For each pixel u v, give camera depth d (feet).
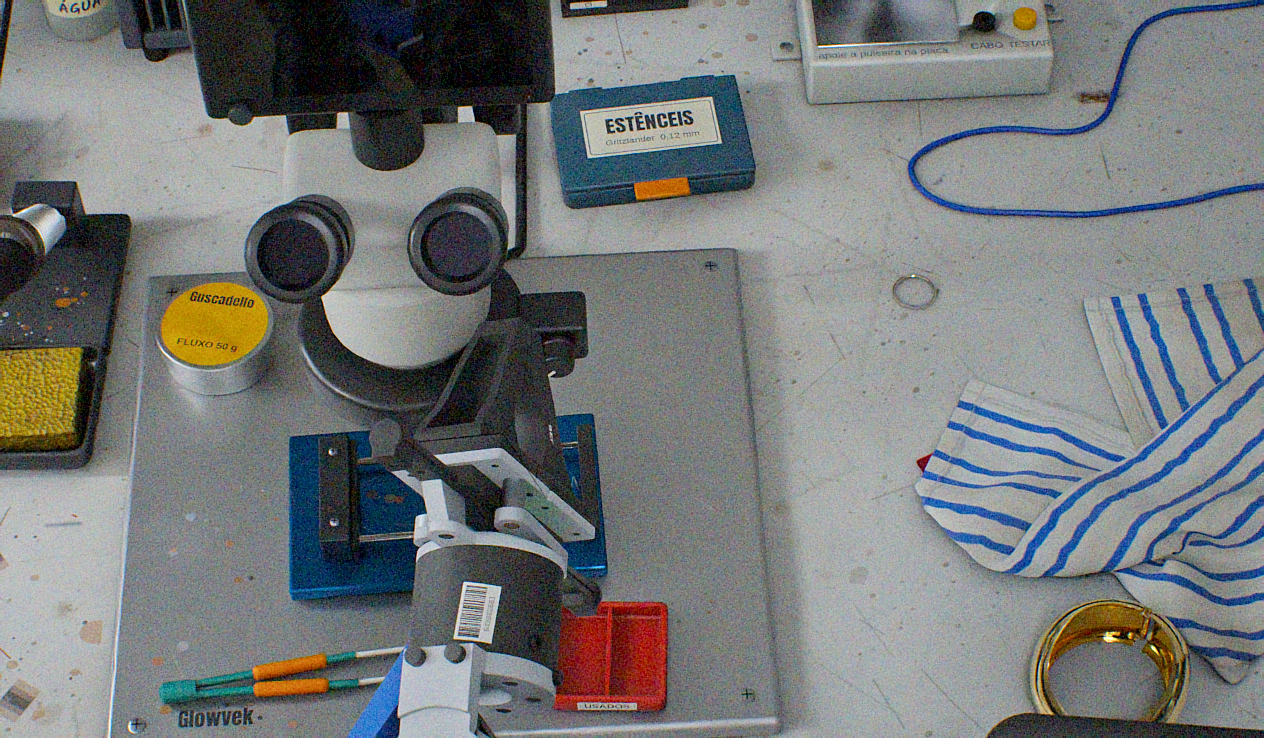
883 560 3.935
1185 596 3.824
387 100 3.166
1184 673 3.715
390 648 3.797
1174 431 4.034
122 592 3.883
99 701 3.811
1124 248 4.309
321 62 3.106
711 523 3.936
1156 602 3.825
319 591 3.838
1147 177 4.406
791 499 4.009
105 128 4.533
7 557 3.974
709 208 4.384
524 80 3.146
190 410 4.093
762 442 4.078
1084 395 4.121
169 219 4.397
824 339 4.203
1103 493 3.916
